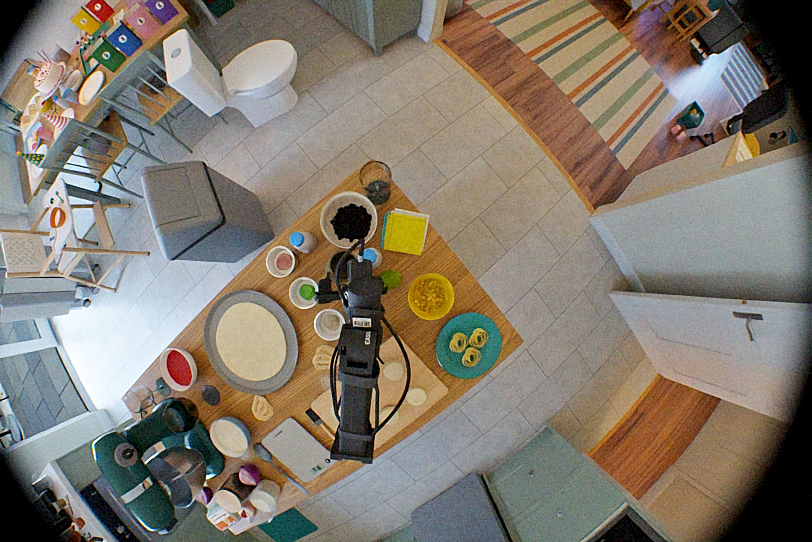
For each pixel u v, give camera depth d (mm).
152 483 510
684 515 1168
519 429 1664
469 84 1793
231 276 1721
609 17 1858
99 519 795
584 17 1847
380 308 528
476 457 1654
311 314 807
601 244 1732
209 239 1176
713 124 1805
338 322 788
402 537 1532
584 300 1712
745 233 727
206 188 1080
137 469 498
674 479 1490
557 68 1806
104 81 1015
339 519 1622
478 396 1679
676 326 1223
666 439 1638
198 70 1053
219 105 1312
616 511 793
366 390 467
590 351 1692
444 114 1779
